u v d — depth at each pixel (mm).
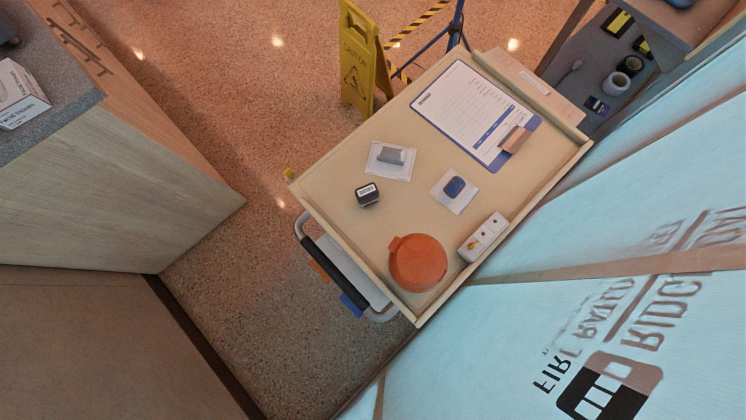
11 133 724
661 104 1124
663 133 810
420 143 767
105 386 893
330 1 2010
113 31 1926
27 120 732
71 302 1014
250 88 1824
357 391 1365
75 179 892
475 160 756
